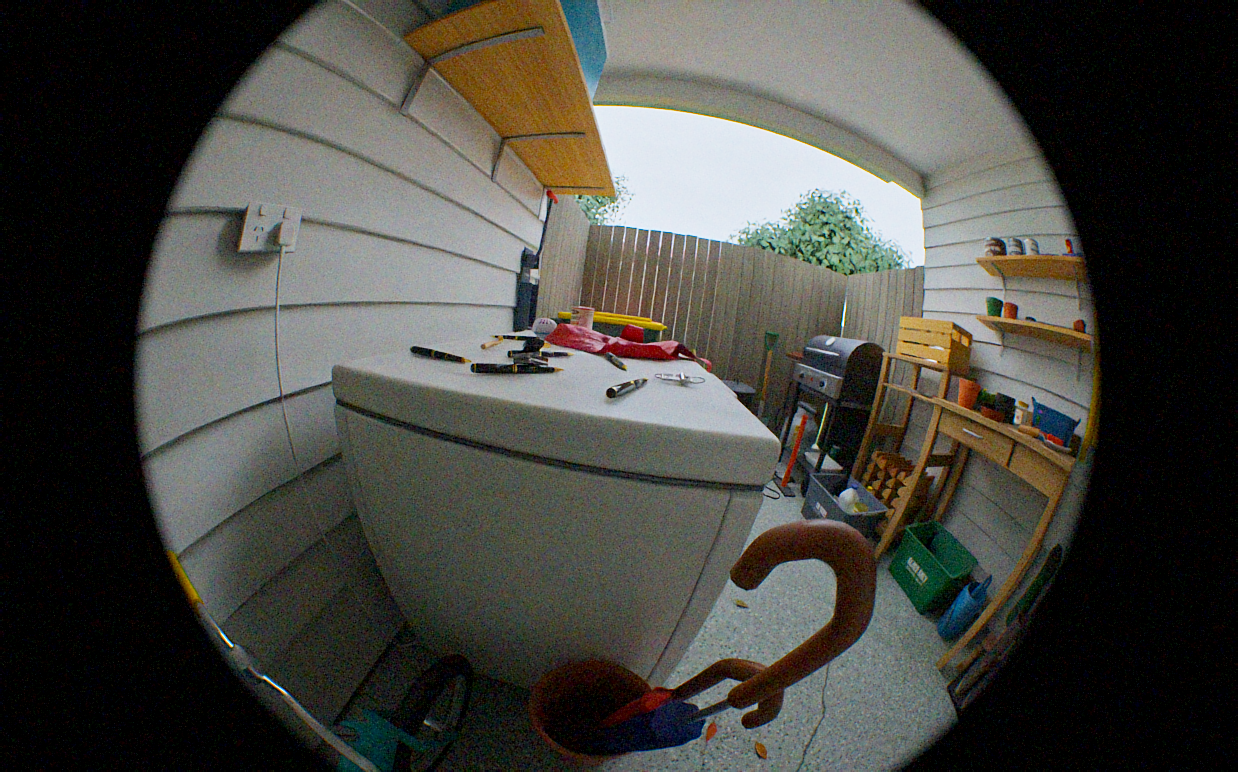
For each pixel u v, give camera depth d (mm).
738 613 818
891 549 1011
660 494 300
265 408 252
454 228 723
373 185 391
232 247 127
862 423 1644
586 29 384
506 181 915
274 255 221
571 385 397
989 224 516
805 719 319
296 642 159
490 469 314
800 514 1455
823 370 1699
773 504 1570
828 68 612
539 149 870
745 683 113
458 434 311
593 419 295
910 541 791
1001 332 586
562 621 364
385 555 388
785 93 956
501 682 487
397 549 376
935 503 929
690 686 188
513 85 488
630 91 1148
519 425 299
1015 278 417
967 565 480
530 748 294
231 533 123
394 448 327
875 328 1803
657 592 332
